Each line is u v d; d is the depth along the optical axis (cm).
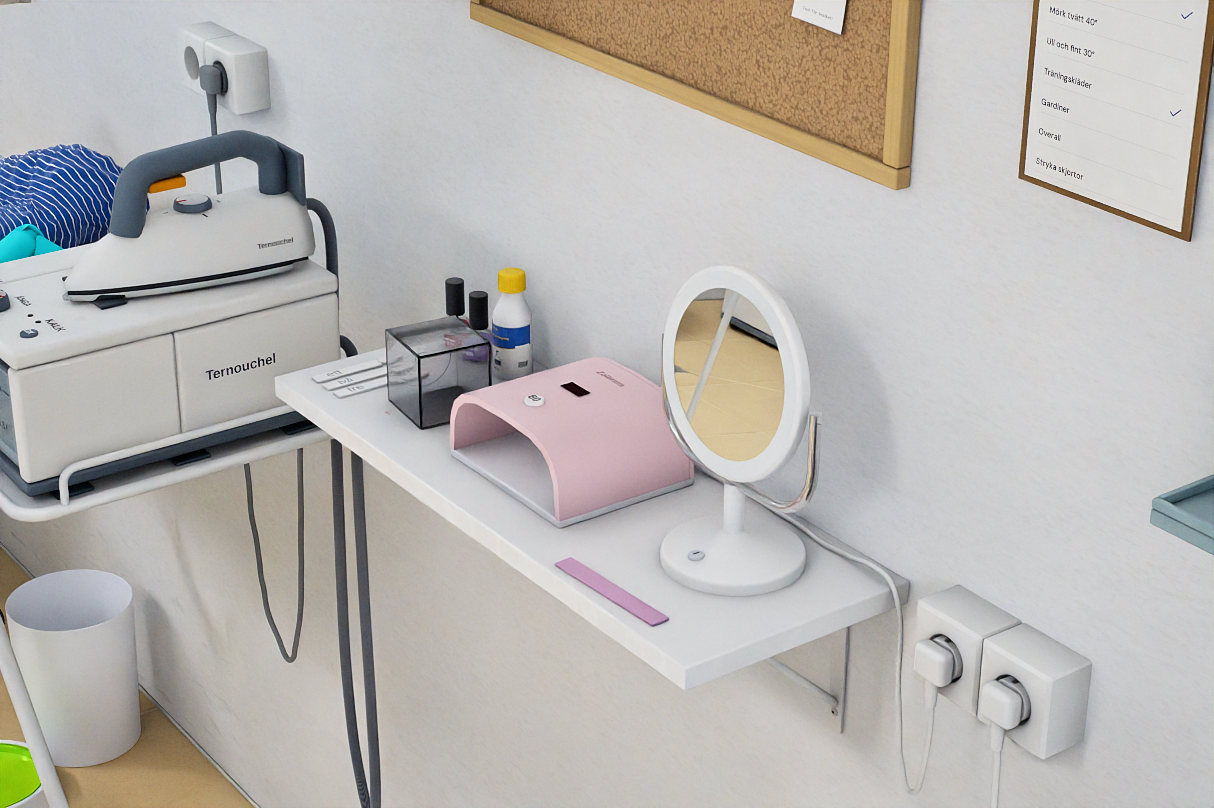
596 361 208.3
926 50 169.4
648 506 198.5
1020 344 168.8
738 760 215.2
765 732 210.2
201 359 226.7
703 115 194.5
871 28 172.1
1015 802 182.6
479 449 207.0
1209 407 154.8
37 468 219.8
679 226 201.5
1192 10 146.4
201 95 268.6
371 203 249.0
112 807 323.2
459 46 225.2
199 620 324.4
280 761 312.0
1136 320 158.5
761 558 186.5
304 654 295.8
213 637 321.4
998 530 176.1
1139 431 160.9
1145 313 157.6
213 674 325.1
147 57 290.0
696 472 204.7
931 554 183.6
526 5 211.1
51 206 274.1
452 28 225.5
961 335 174.0
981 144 167.0
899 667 186.6
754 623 180.1
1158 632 164.3
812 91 179.7
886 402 183.6
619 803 236.3
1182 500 152.3
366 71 242.5
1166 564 161.9
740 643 177.2
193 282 227.9
